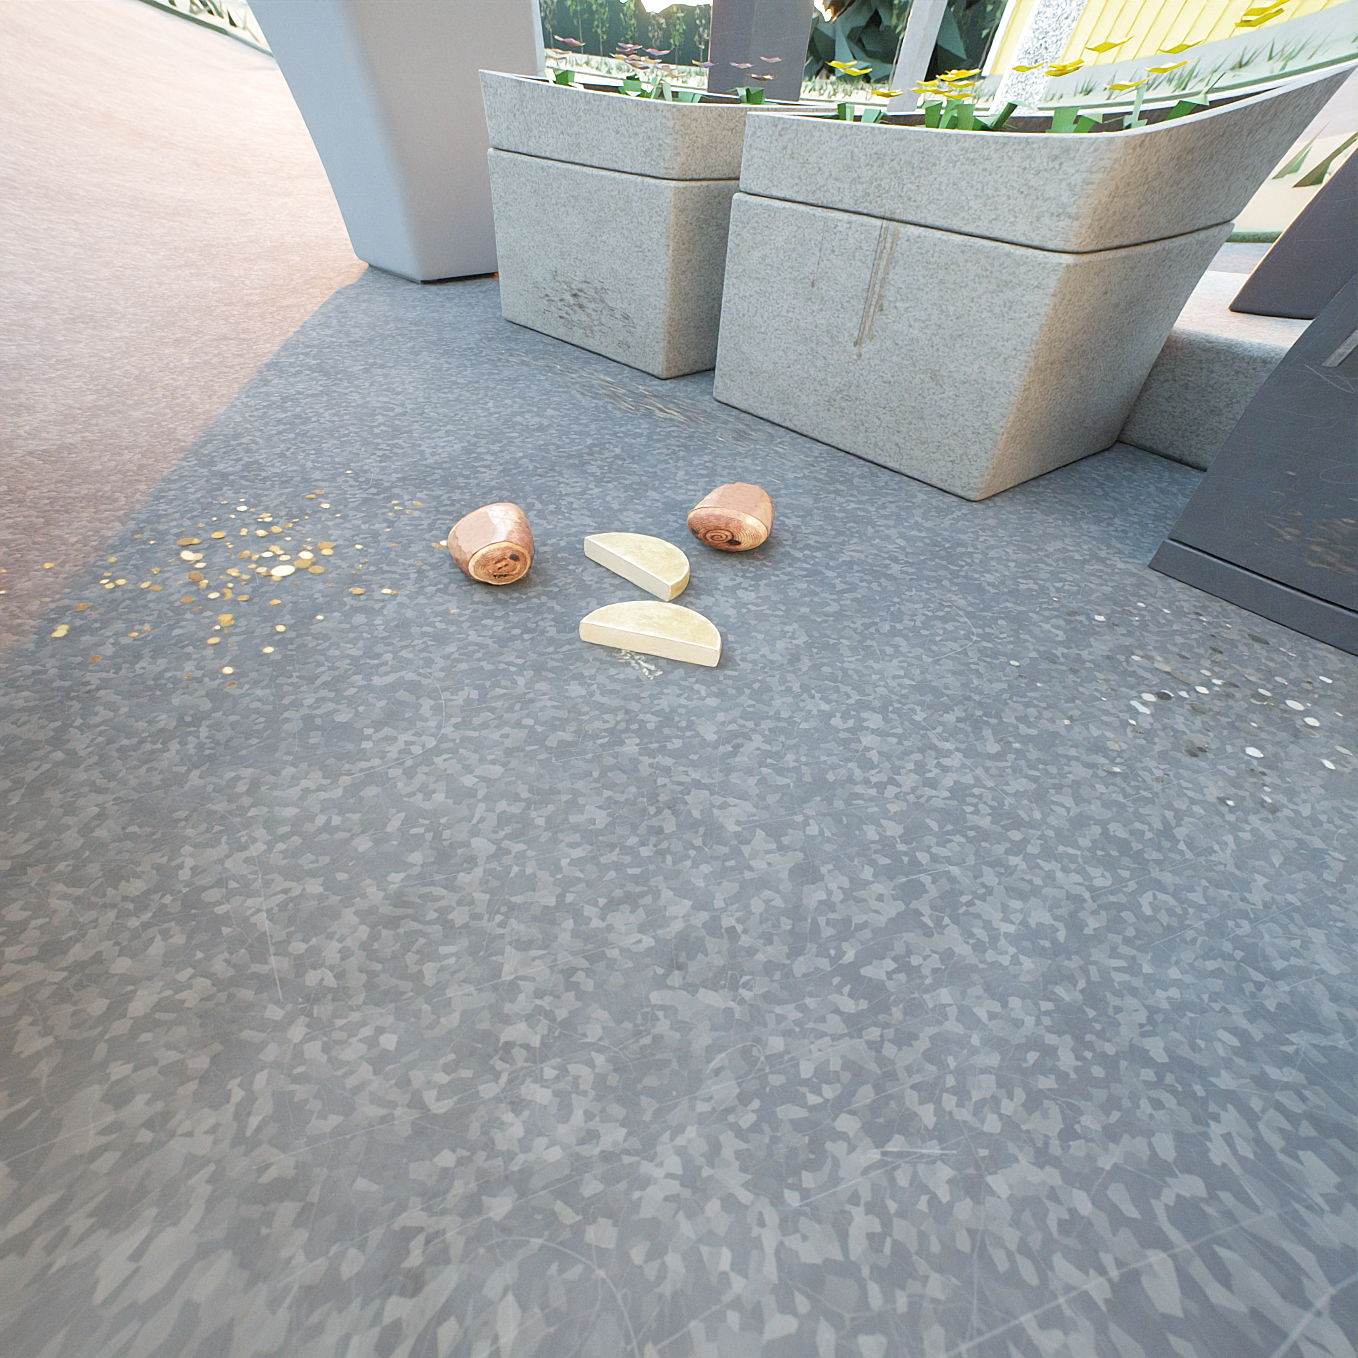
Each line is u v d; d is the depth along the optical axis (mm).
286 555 873
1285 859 603
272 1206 393
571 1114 433
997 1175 418
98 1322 375
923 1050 473
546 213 1373
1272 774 679
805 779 644
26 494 958
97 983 475
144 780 606
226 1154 408
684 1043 469
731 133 1147
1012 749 687
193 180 2801
